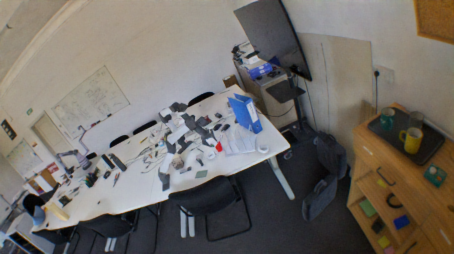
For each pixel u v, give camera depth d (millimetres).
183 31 3249
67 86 3863
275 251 1225
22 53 3286
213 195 1324
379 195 726
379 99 816
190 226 1876
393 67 599
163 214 2282
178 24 3190
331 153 1345
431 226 234
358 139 740
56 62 3590
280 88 1835
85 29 3255
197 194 1258
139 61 3562
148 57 3518
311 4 1090
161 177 1520
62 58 3548
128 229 1702
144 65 3598
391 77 626
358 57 866
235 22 3099
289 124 2168
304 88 1926
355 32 797
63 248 2548
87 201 2028
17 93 3983
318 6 1024
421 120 406
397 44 506
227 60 3462
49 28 3151
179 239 1835
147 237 2062
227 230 1652
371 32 660
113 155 2099
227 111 2054
